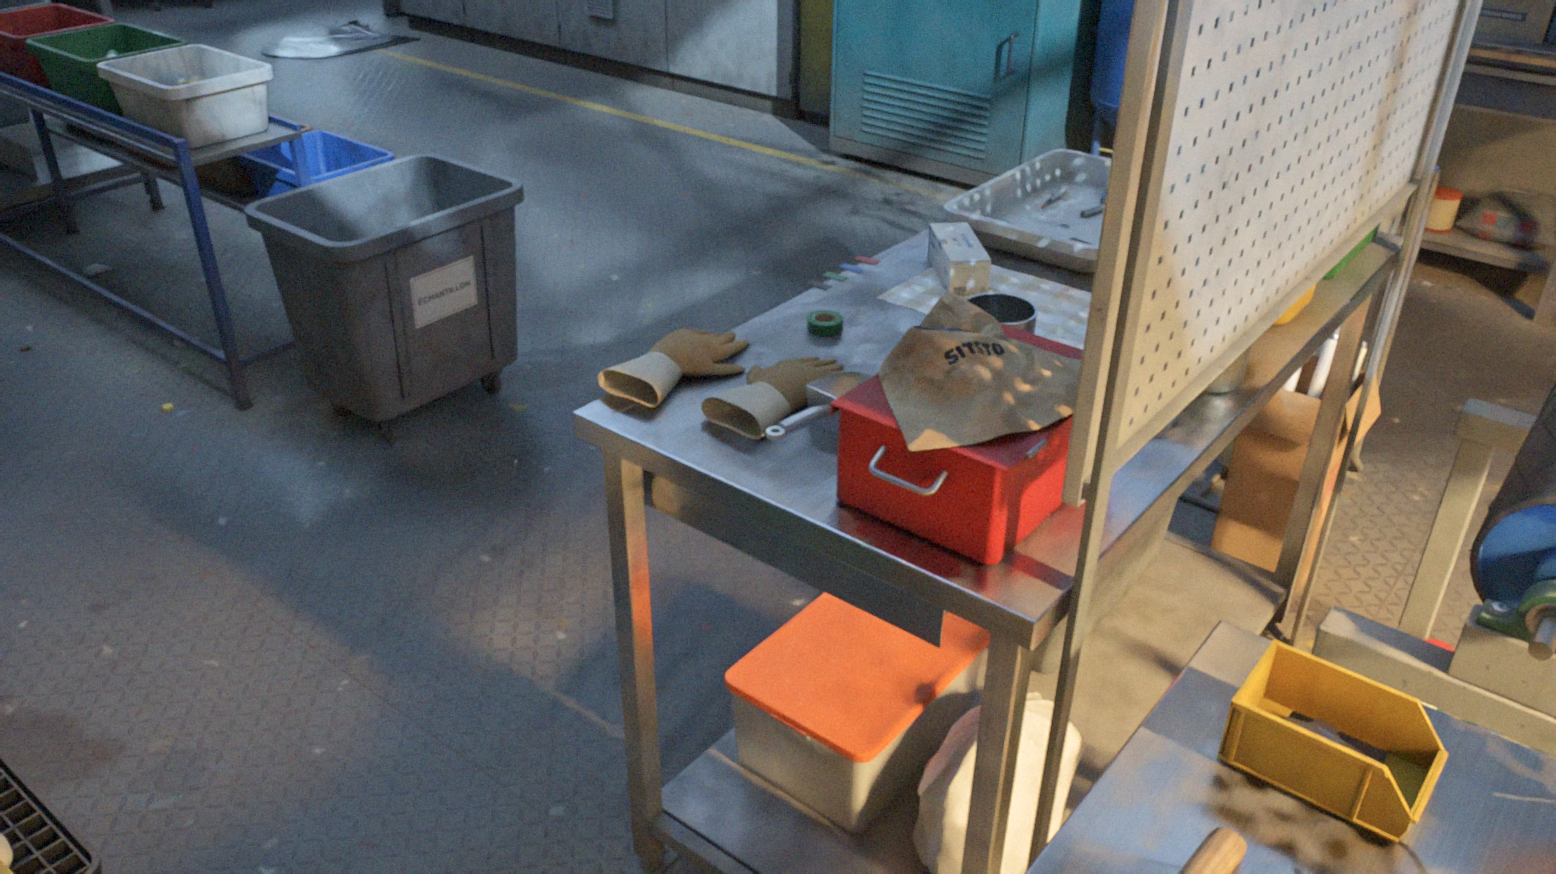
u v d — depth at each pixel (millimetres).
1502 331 3951
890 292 1985
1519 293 4210
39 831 1976
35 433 3340
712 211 4831
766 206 4883
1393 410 3500
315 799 2234
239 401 3444
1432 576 2186
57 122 4865
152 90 3087
